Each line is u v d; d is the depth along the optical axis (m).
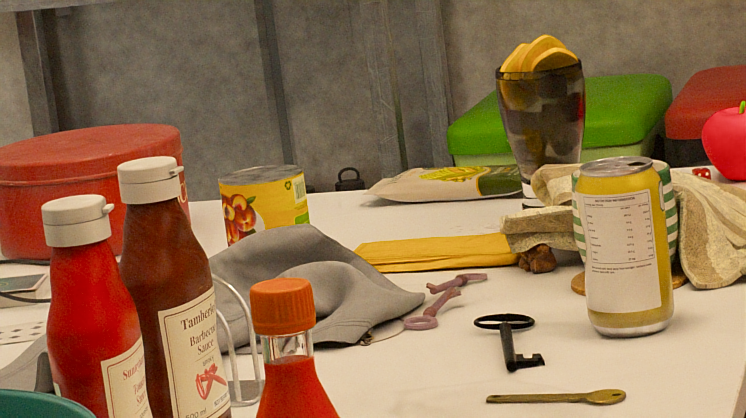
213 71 3.904
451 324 1.697
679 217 1.784
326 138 3.879
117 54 3.943
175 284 1.395
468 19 3.763
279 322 1.009
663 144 3.598
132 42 3.930
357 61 3.831
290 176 1.861
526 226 1.805
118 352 1.292
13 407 1.227
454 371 1.565
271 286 1.019
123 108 3.964
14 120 4.025
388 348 1.649
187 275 1.405
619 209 1.568
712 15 3.655
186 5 3.888
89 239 1.291
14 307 1.941
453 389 1.521
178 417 1.405
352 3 3.809
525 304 1.730
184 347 1.405
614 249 1.576
